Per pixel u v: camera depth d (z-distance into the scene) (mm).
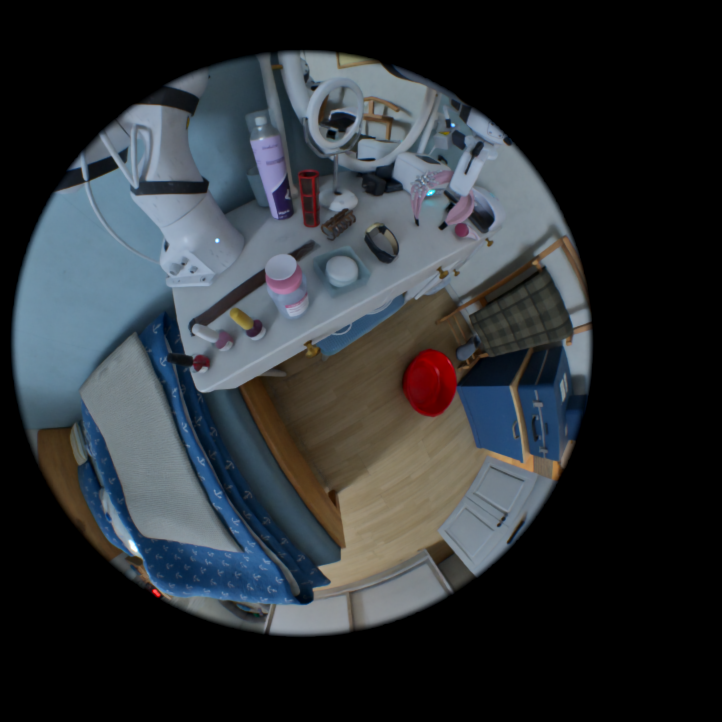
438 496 696
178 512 328
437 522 624
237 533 307
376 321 551
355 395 944
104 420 404
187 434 382
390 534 669
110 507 295
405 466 803
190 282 303
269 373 636
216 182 275
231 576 241
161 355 418
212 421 424
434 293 964
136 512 302
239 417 486
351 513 763
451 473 727
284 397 982
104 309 334
